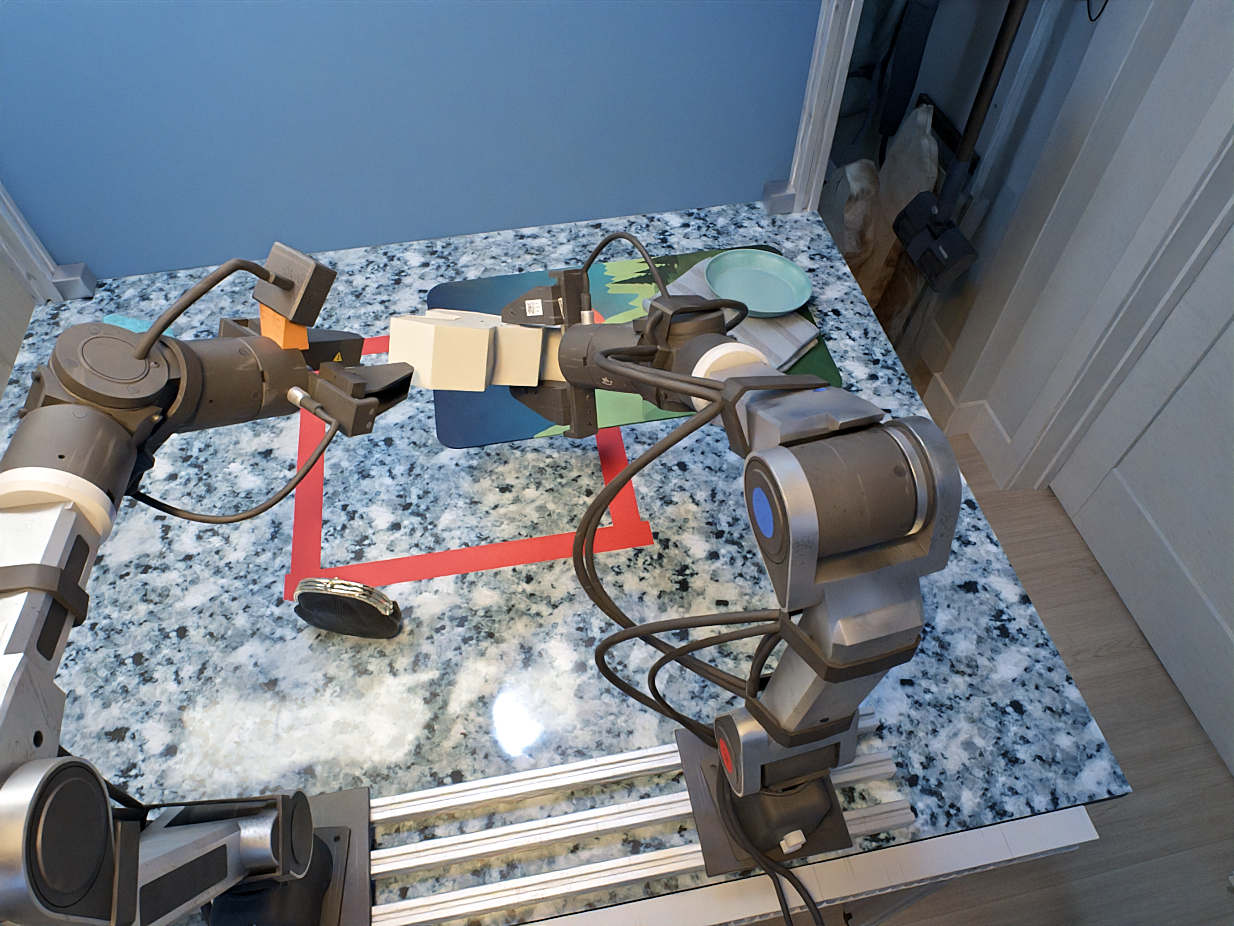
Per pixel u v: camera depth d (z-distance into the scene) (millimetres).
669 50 1067
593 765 742
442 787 730
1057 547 1965
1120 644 1812
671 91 1113
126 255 1154
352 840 697
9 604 354
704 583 877
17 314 1323
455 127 1097
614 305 1137
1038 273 1756
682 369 573
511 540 910
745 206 1279
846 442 402
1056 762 762
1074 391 1762
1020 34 1693
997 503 2043
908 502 392
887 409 1026
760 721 551
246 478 961
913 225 1944
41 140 1005
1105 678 1764
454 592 871
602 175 1197
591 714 791
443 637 840
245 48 967
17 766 322
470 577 882
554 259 1201
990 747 771
